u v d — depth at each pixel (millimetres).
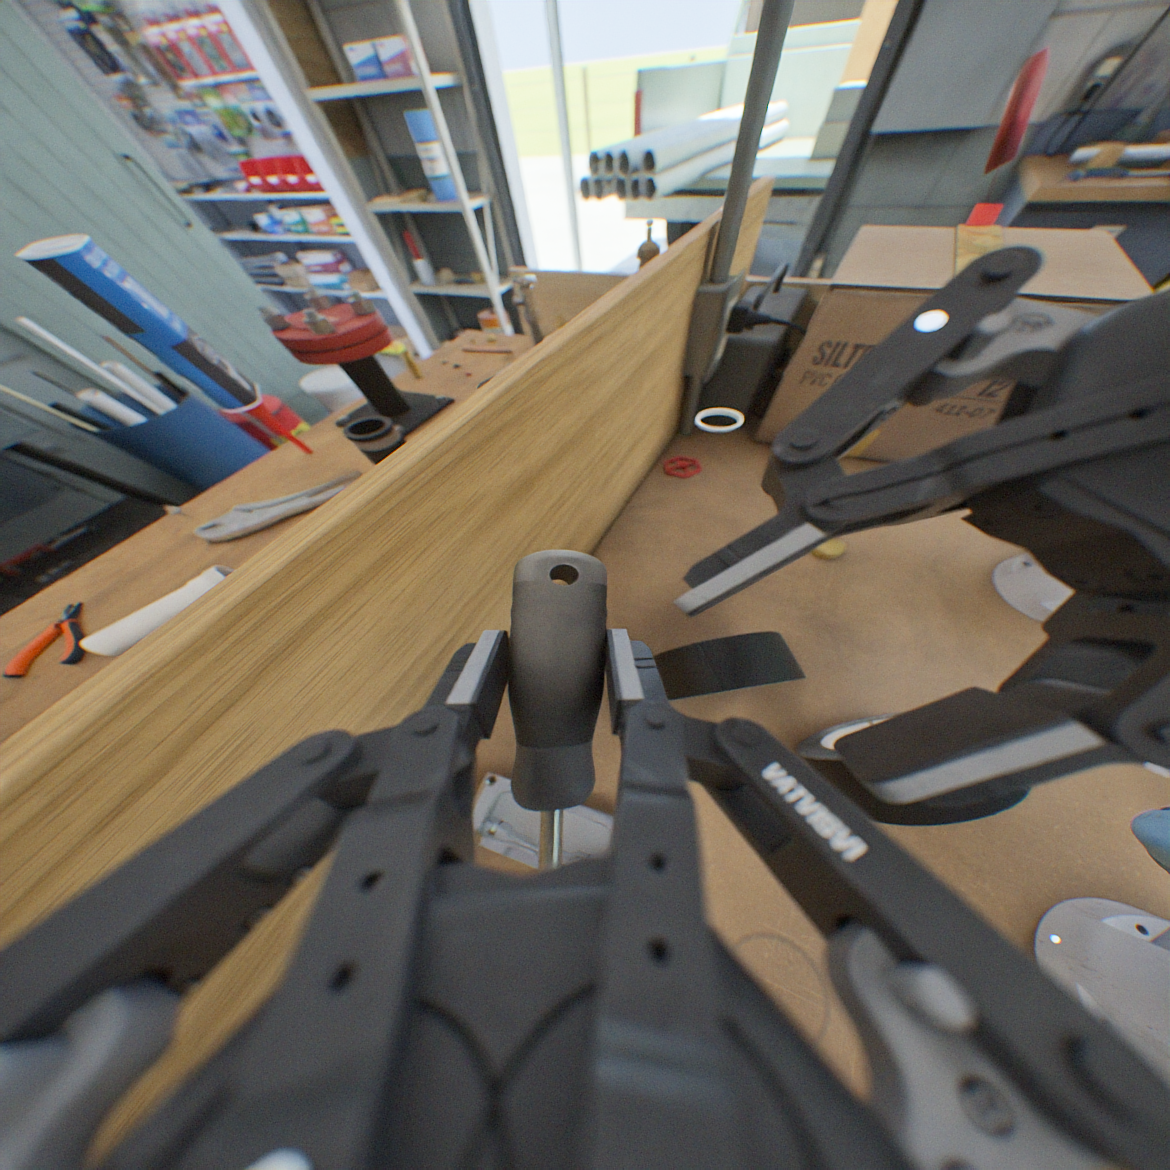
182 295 1393
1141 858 250
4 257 1068
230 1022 206
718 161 2303
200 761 123
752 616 376
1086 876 246
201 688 113
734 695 331
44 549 1239
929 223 1381
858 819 53
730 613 380
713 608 384
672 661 261
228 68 1600
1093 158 942
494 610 275
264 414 474
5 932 97
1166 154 914
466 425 164
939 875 251
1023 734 56
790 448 70
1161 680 51
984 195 1278
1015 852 256
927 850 260
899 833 266
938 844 261
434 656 227
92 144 1110
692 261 318
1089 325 58
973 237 389
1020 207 1018
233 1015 206
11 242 1068
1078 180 946
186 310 1418
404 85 1336
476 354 715
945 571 392
